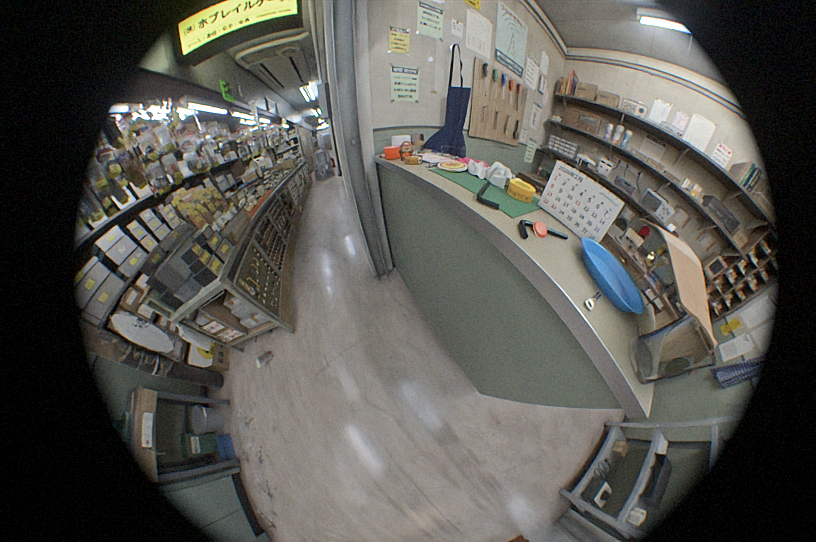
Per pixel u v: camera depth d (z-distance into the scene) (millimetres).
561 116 695
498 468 308
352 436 468
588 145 682
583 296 142
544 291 180
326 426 475
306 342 851
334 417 535
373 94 386
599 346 98
